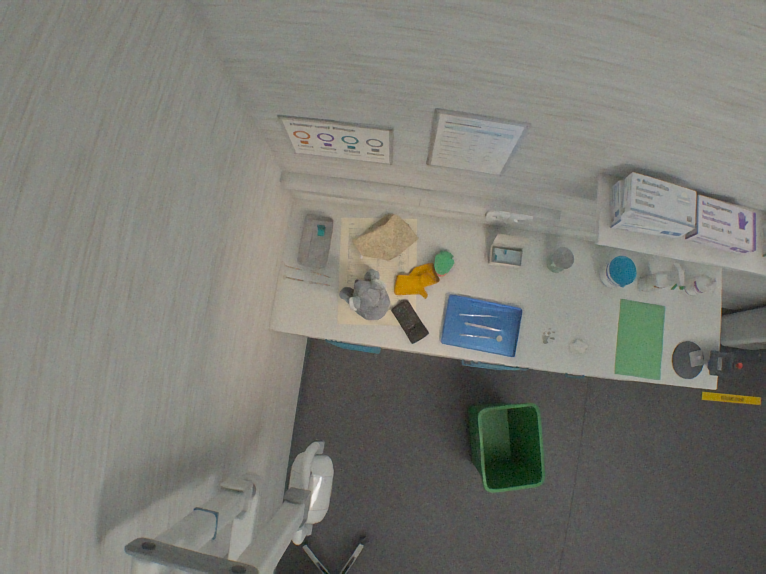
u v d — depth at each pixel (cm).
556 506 250.6
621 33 72.4
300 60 97.2
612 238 123.7
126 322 79.3
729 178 111.9
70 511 64.8
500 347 175.9
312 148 140.3
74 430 65.9
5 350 49.9
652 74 80.9
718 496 248.5
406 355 265.2
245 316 148.0
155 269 87.5
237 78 106.7
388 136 126.2
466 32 81.2
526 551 246.8
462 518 250.5
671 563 242.7
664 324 176.5
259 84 108.7
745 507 246.6
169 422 101.3
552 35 77.3
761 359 260.3
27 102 47.0
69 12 49.7
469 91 100.4
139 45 67.4
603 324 176.9
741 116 84.9
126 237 75.7
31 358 55.0
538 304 178.4
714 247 122.8
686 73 77.6
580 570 244.0
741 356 260.9
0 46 40.7
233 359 141.6
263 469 196.0
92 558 70.8
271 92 111.9
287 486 253.9
